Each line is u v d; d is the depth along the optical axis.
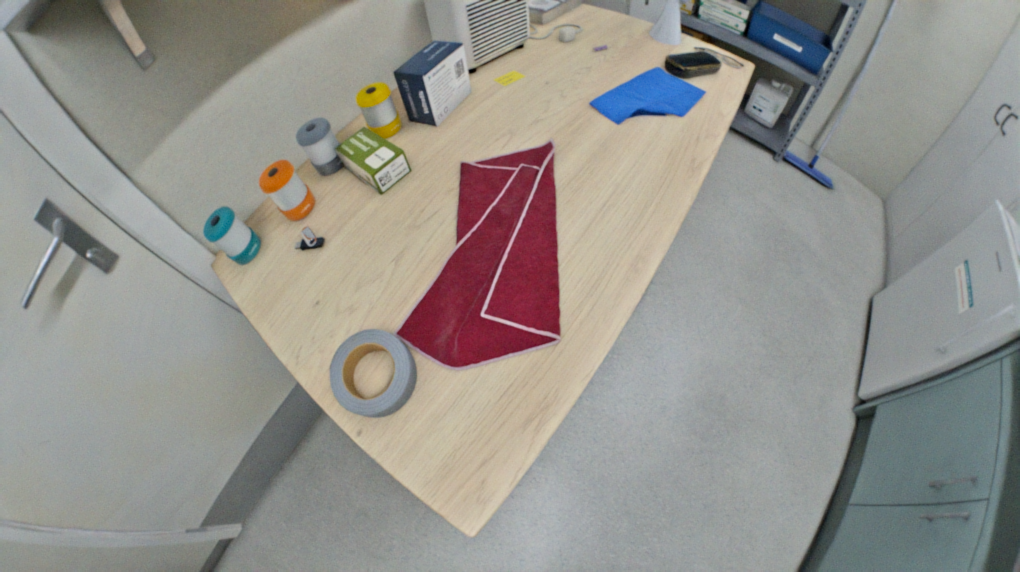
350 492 1.030
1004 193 0.421
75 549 0.281
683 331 1.205
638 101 0.638
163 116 0.335
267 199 0.595
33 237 0.196
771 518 0.889
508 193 0.540
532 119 0.626
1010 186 0.384
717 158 1.559
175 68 0.308
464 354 0.442
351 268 0.509
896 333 0.884
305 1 0.418
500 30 0.654
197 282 0.537
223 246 0.473
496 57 0.742
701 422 1.065
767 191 1.462
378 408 0.391
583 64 0.711
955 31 0.440
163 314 0.488
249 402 0.807
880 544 0.495
